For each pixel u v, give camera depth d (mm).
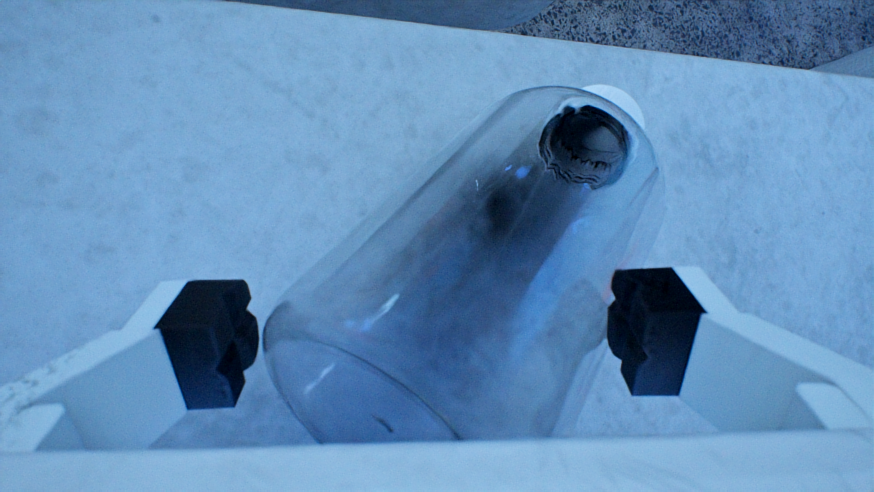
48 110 138
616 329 99
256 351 104
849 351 232
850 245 239
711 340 82
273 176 156
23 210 134
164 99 148
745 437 52
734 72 225
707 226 211
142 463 50
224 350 88
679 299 87
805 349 74
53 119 138
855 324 235
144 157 145
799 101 237
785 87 235
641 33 1175
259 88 157
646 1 1189
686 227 207
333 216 161
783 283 222
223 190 151
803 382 71
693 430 199
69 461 51
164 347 84
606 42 1139
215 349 86
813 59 1365
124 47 146
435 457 50
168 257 144
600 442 52
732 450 50
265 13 160
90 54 142
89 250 138
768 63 1306
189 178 148
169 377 86
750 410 80
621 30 1156
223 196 151
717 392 84
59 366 74
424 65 176
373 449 52
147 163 145
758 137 226
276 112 158
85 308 136
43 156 137
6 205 133
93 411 76
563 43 197
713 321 81
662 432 194
